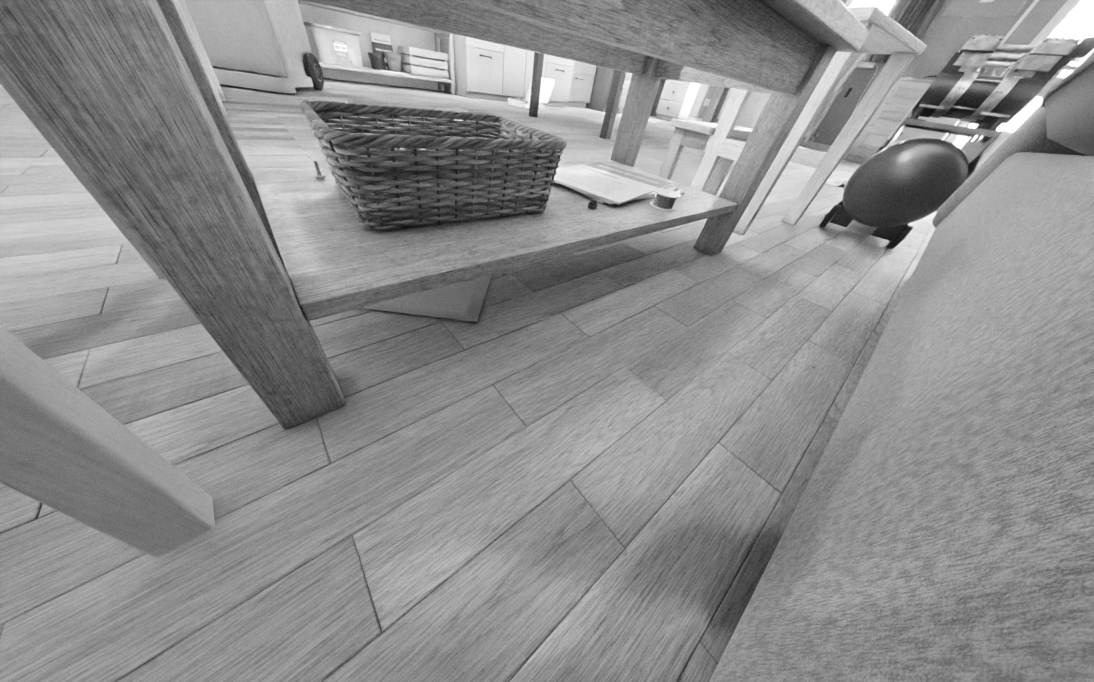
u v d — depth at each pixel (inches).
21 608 7.41
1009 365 4.02
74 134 5.33
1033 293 4.93
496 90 132.12
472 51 118.60
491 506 10.48
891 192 35.34
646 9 11.08
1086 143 14.18
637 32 11.39
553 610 8.65
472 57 119.74
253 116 50.62
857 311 25.30
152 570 8.20
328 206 15.20
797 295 26.11
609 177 25.90
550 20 9.34
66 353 12.84
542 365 15.88
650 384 15.86
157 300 15.82
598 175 25.93
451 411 13.11
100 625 7.37
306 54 79.67
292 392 10.77
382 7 16.35
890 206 35.94
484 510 10.36
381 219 13.33
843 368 19.09
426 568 8.99
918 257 39.10
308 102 14.74
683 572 9.76
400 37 120.23
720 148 35.93
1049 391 3.17
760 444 13.90
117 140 5.63
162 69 5.49
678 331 19.80
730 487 12.15
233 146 15.42
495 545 9.64
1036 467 2.65
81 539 8.49
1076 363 3.16
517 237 15.33
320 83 84.70
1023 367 3.77
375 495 10.28
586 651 8.11
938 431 4.17
